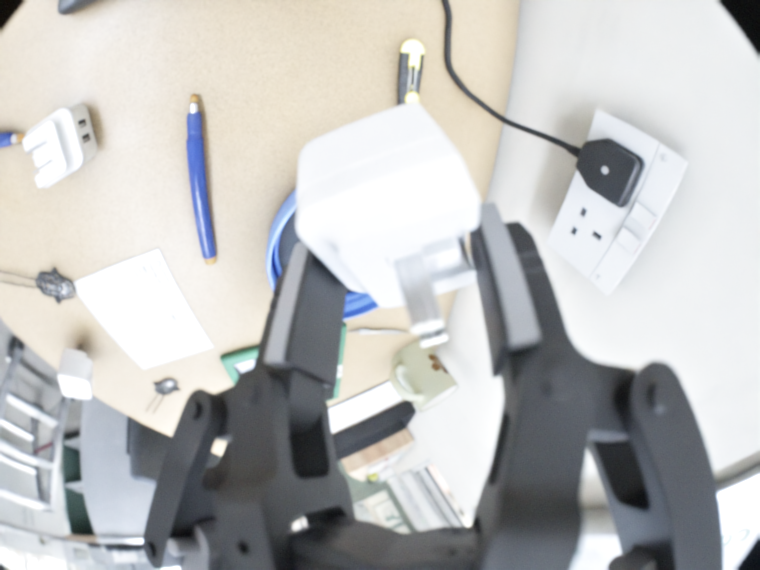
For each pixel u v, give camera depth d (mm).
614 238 162
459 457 728
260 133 159
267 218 211
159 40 74
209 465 571
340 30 124
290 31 113
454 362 576
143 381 253
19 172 55
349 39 132
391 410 817
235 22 92
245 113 143
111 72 69
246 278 242
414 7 123
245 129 151
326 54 135
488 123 237
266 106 146
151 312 204
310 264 65
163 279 192
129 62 73
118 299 174
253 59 117
